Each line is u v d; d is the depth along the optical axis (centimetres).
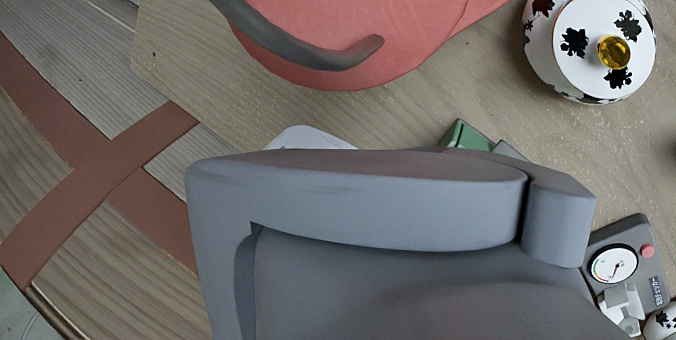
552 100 22.9
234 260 6.7
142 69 31.2
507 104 24.6
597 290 32.5
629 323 32.9
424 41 9.2
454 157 7.4
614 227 27.7
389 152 7.6
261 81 29.5
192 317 26.9
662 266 27.2
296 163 5.5
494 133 26.9
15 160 19.0
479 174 5.2
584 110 22.4
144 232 26.9
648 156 22.4
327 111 30.3
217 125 35.1
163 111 33.2
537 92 22.9
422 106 27.3
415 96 26.8
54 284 19.4
